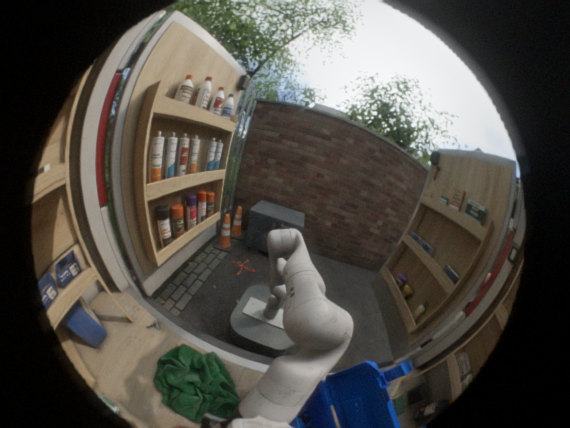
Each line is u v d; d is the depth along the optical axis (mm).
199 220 849
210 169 761
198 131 588
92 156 134
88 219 182
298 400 78
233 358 369
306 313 137
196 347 356
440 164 525
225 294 1229
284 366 113
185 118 392
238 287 1351
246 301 933
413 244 696
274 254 426
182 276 1217
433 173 614
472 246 243
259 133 1681
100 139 140
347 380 212
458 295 255
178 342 339
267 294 1040
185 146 497
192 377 216
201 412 119
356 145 1510
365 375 178
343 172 1698
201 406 143
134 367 139
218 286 1284
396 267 894
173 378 183
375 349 889
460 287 256
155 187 398
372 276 2057
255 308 891
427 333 343
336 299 1500
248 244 1844
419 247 631
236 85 630
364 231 1960
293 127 1577
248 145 1775
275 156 1783
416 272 660
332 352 131
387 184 1608
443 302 309
